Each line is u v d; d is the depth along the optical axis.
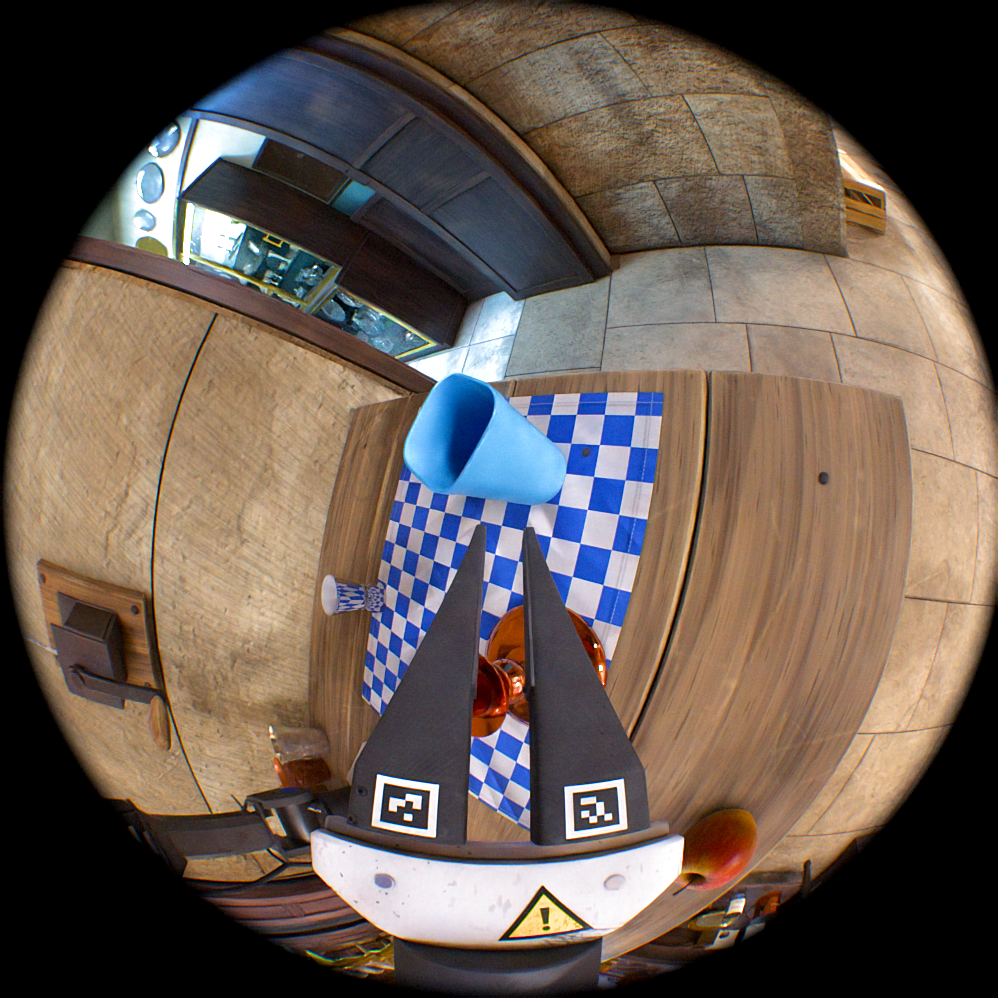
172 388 0.275
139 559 0.252
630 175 0.762
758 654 0.136
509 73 0.346
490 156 0.699
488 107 0.550
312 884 0.360
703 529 0.176
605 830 0.054
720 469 0.176
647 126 0.481
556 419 0.258
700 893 0.065
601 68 0.257
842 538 0.116
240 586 0.397
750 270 0.845
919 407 0.359
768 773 0.100
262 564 0.429
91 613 0.133
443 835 0.053
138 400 0.228
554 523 0.241
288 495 0.458
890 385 0.460
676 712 0.156
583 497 0.231
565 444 0.249
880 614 0.085
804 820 0.284
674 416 0.200
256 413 0.396
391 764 0.070
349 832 0.050
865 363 0.535
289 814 0.178
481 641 0.258
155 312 0.208
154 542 0.293
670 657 0.170
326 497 0.513
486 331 1.717
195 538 0.336
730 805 0.105
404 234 1.299
